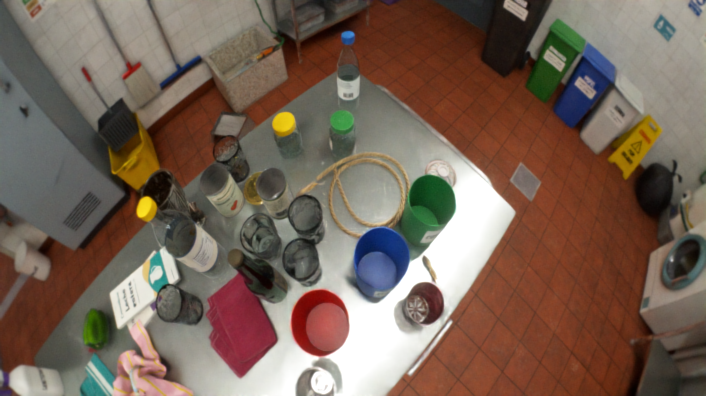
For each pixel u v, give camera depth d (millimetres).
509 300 1404
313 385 463
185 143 1807
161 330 474
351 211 629
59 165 926
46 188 885
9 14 439
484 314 1369
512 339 1299
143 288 490
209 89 2068
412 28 2569
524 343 1285
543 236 1592
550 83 2025
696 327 693
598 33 1676
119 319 445
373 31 2499
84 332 373
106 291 488
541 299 1401
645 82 1497
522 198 1718
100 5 951
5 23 411
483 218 645
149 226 585
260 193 572
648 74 1439
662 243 1538
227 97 1861
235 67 2104
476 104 2101
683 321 932
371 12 2683
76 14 841
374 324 527
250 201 634
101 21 1014
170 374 433
